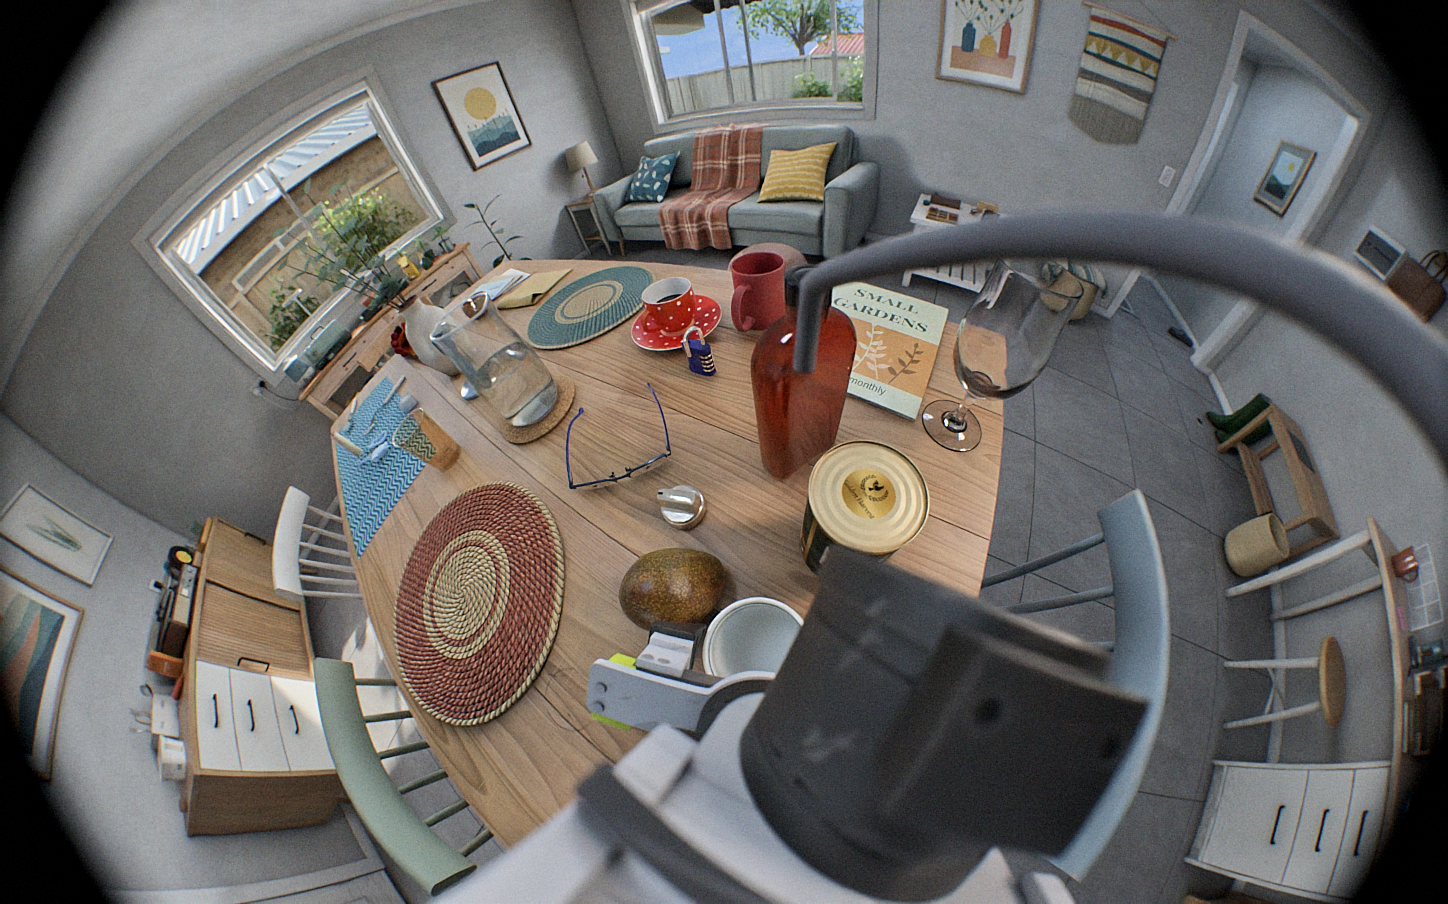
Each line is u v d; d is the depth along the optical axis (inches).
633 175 85.93
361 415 24.50
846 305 19.16
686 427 15.79
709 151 72.37
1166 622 5.35
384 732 28.61
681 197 80.03
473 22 33.09
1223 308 32.04
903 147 58.47
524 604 11.67
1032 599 30.58
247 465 34.01
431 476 17.05
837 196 53.34
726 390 16.75
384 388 26.21
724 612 7.97
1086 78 21.62
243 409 31.28
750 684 4.57
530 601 11.73
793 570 11.42
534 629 11.05
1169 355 45.77
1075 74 22.67
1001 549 34.97
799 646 1.99
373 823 4.58
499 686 9.80
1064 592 29.71
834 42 45.25
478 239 73.03
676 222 77.43
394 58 25.85
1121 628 7.25
